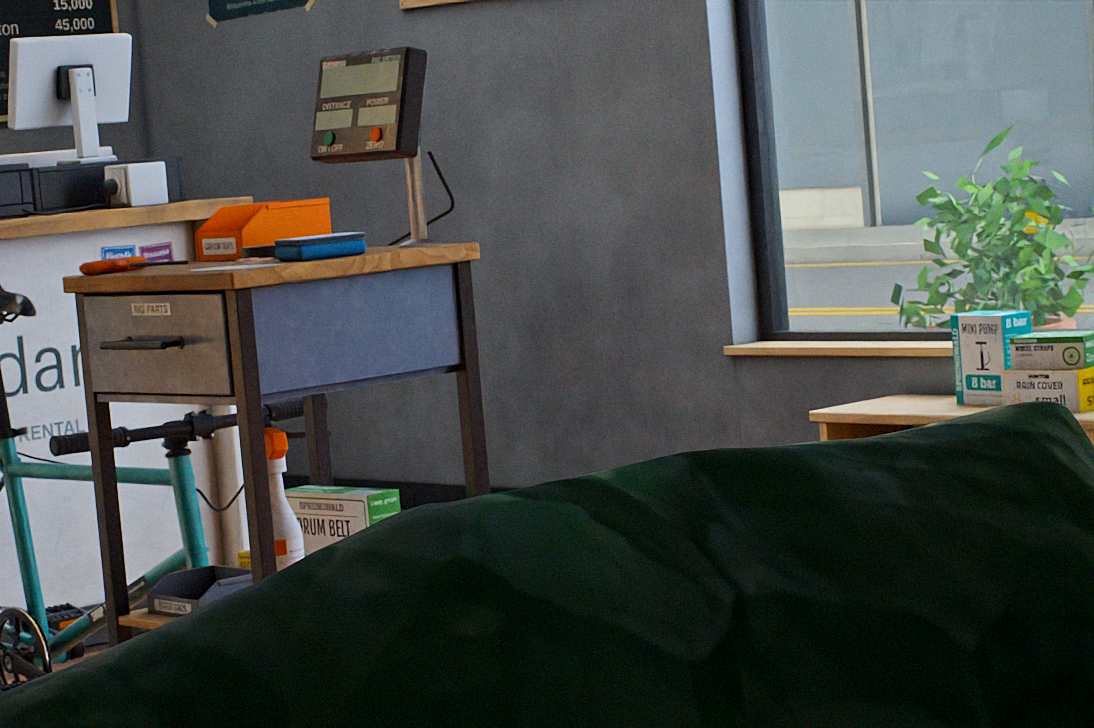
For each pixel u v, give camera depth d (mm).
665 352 7154
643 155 7126
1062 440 634
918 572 590
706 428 7078
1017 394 5999
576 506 574
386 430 8033
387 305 3792
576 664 547
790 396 6851
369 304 3772
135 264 3850
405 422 7965
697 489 600
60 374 6114
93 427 3903
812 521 595
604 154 7231
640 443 7263
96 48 6395
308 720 529
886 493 600
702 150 6970
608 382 7324
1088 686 589
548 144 7383
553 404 7493
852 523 594
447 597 545
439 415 7850
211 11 8407
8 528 6032
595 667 548
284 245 3753
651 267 7154
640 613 561
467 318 3879
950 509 601
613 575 563
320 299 3716
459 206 7678
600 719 541
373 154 3875
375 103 3880
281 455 3756
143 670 534
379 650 537
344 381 3745
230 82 8382
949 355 6443
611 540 570
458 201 7678
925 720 575
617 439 7325
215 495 6393
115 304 3818
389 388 8000
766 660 575
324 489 4027
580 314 7372
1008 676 583
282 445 3746
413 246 3884
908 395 6527
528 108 7423
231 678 532
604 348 7319
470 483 3902
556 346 7456
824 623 584
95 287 3835
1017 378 5994
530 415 7566
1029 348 5979
